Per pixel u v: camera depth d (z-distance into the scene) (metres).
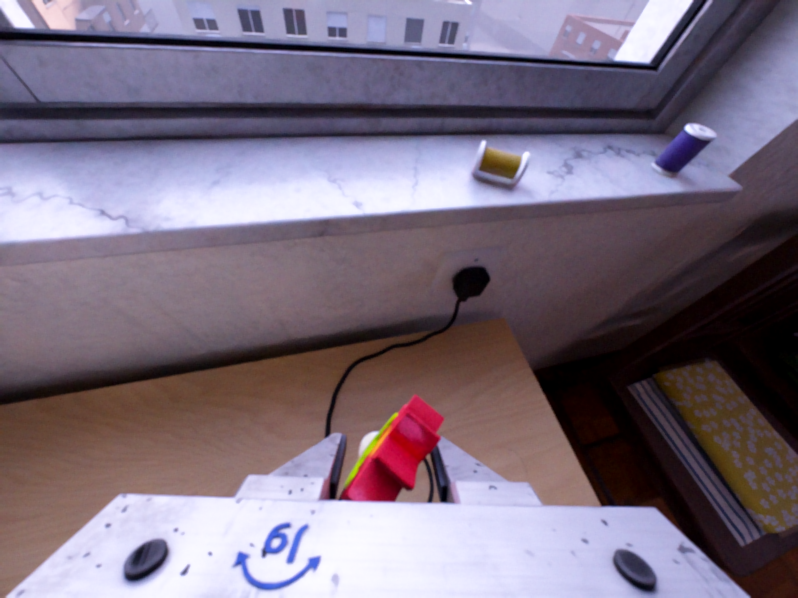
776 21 0.268
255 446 0.316
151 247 0.190
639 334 1.026
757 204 0.394
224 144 0.245
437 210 0.226
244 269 0.264
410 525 0.057
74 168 0.208
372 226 0.223
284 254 0.260
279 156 0.243
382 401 0.358
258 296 0.304
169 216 0.191
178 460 0.301
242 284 0.281
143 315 0.285
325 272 0.296
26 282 0.219
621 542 0.055
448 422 0.352
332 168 0.241
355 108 0.277
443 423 0.351
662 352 0.785
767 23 0.274
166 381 0.344
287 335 0.394
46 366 0.321
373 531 0.055
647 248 0.430
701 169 0.317
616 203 0.273
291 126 0.259
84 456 0.294
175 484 0.289
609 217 0.334
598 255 0.411
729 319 0.701
